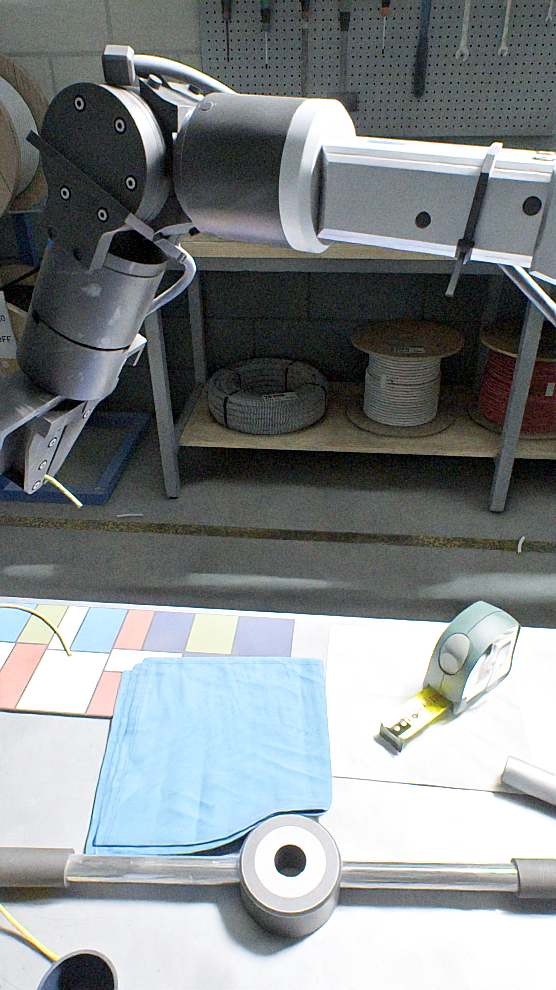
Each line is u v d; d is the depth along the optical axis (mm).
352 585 2004
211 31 2174
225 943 397
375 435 2379
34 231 2599
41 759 504
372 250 1830
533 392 2273
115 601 1956
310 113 256
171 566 2090
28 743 516
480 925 403
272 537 2210
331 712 535
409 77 2190
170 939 399
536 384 2274
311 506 2362
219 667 568
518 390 2053
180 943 397
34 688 557
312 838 421
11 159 1925
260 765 491
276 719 522
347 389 2716
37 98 2109
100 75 2287
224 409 2385
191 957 391
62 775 492
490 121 2237
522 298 2562
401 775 487
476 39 2118
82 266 320
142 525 2276
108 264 318
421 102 2226
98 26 2209
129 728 519
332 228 268
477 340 2670
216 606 1933
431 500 2386
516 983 378
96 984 377
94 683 561
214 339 2773
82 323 339
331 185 259
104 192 282
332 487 2466
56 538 2220
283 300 2655
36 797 477
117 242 326
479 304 2589
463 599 1946
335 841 421
